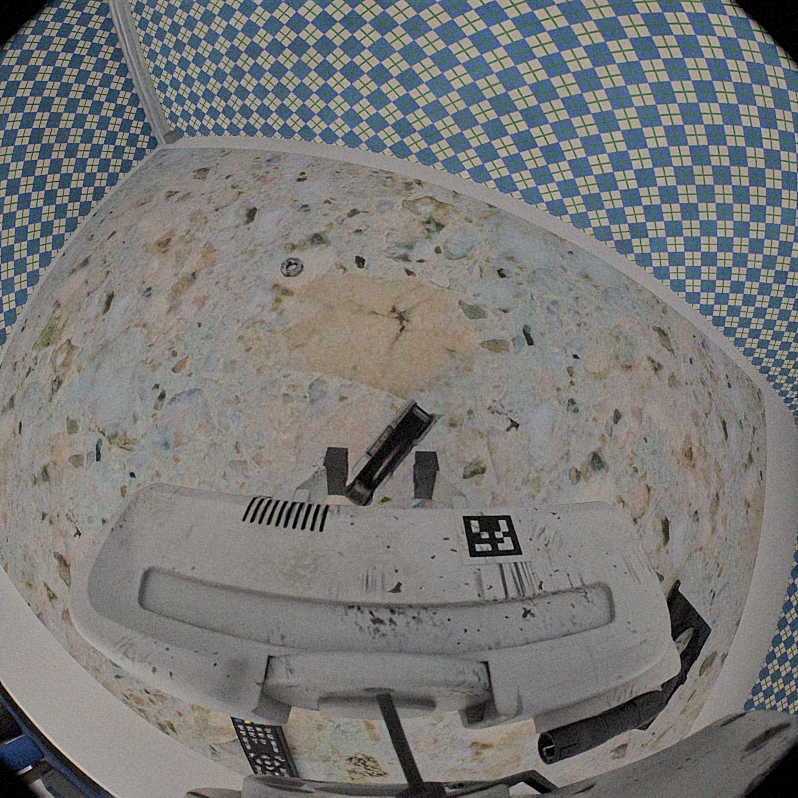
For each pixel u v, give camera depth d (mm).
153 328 336
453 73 278
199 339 336
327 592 78
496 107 309
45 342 318
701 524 312
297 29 238
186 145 465
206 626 64
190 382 321
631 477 325
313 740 217
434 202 422
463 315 366
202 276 361
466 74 274
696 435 350
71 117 213
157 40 209
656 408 355
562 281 398
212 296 353
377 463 146
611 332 382
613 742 209
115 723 172
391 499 304
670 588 284
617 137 263
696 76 107
